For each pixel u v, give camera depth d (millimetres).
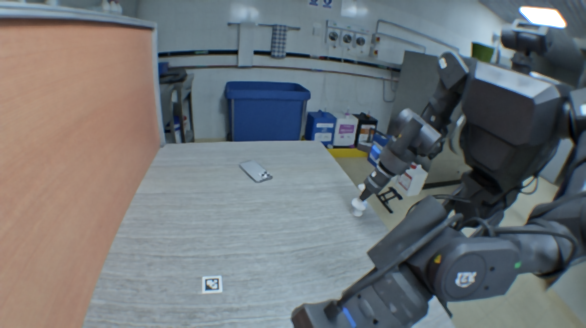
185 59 2299
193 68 2375
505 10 2359
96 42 404
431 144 487
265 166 942
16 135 205
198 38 2218
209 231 603
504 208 551
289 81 2716
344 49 2628
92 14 342
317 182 870
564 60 2901
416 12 2513
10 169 194
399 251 211
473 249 161
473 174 552
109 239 490
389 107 3203
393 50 2758
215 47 2317
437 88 629
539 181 2849
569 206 174
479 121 449
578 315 698
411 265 207
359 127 2788
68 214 334
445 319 388
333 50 2622
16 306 160
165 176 809
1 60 156
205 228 611
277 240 603
